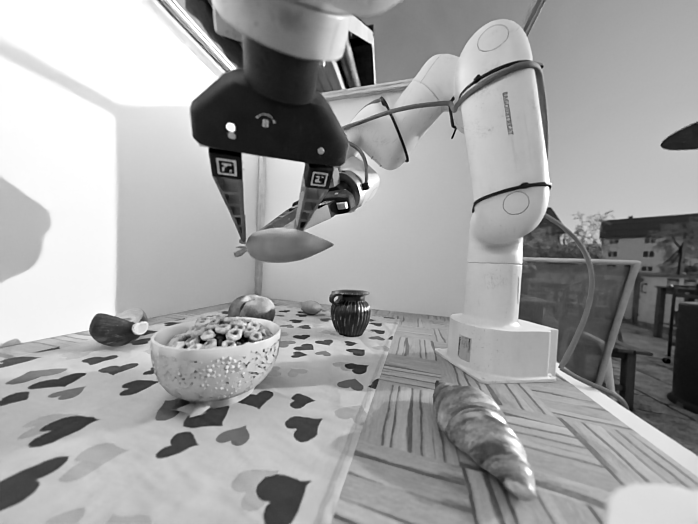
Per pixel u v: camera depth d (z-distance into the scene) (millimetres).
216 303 812
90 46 495
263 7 125
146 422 240
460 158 796
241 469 191
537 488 192
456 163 799
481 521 164
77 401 271
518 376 366
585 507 182
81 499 169
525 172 291
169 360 234
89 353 393
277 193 983
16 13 420
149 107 591
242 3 126
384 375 363
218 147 194
